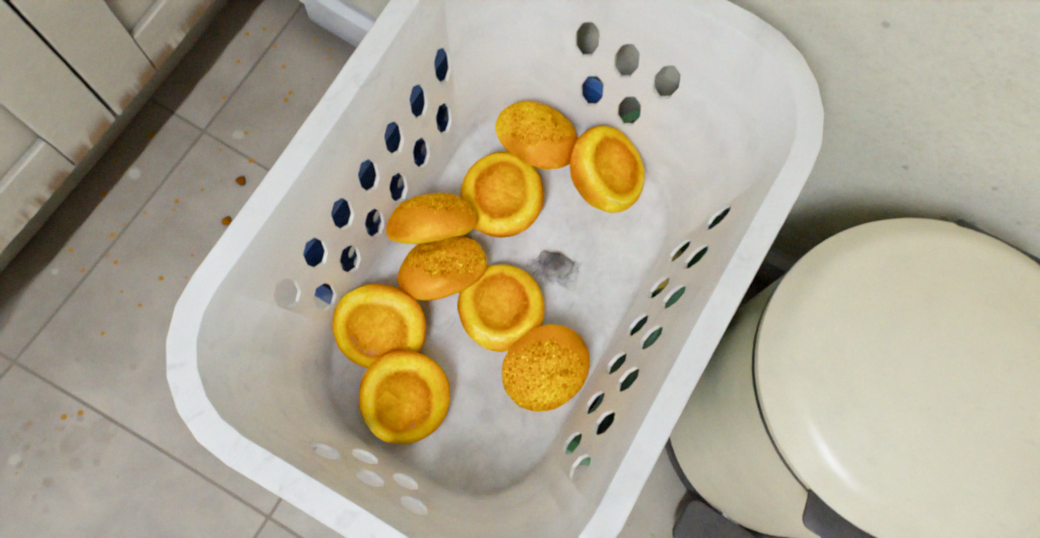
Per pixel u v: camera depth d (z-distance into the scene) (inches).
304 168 22.65
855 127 28.41
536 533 22.43
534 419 28.43
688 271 25.38
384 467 25.76
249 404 22.75
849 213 33.05
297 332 26.28
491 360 28.89
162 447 38.22
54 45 30.71
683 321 22.97
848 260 26.14
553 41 28.10
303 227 23.92
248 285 22.85
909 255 26.11
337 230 25.69
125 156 41.62
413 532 20.91
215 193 41.34
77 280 39.99
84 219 40.74
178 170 41.56
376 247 28.55
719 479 33.33
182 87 42.66
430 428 27.10
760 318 26.87
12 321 39.41
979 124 25.48
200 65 43.01
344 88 23.27
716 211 26.51
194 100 42.52
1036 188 26.63
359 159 24.94
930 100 25.62
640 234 30.27
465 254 27.60
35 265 40.10
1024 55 22.61
